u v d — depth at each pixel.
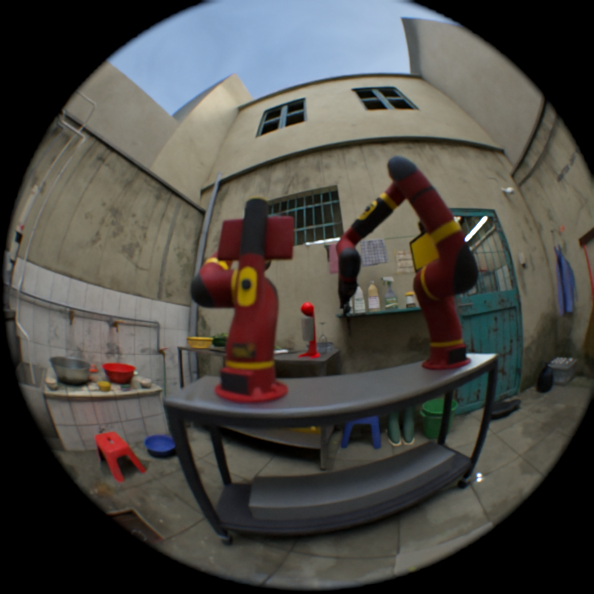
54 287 0.481
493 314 1.161
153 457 0.563
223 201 2.410
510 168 1.188
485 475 0.269
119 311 1.190
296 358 1.050
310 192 2.025
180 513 0.222
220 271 0.584
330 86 2.623
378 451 0.921
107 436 0.365
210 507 0.224
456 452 0.463
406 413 1.112
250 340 0.450
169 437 0.799
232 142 2.888
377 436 1.003
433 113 1.724
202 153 2.535
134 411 0.733
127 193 1.203
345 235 0.814
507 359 1.001
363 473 0.461
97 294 0.960
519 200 1.128
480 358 0.491
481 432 0.384
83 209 0.718
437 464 0.379
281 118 2.710
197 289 0.544
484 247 2.420
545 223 0.809
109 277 1.101
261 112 2.980
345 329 1.554
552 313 0.786
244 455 0.911
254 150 2.535
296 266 1.815
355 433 1.244
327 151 2.055
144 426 0.754
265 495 0.348
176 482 0.440
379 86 2.224
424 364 0.603
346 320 1.568
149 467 0.450
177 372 1.760
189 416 0.306
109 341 1.024
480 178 1.366
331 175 1.941
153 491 0.277
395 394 0.385
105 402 0.538
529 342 0.899
